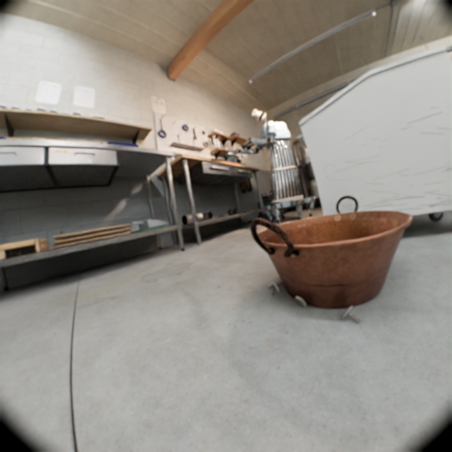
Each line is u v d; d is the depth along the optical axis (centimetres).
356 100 48.3
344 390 11.5
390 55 173.9
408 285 23.6
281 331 25.4
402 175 42.7
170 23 131.9
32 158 56.5
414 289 21.6
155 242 167.5
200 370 19.6
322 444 6.9
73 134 111.4
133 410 12.4
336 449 6.0
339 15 125.1
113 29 115.5
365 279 22.7
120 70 146.4
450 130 27.9
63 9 68.9
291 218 223.4
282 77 264.3
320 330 22.7
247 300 39.6
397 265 32.3
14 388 9.6
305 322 26.0
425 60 26.7
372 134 47.4
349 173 56.2
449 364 7.2
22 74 68.8
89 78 119.1
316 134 62.4
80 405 11.3
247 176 222.9
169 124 197.3
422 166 37.2
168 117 197.0
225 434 9.8
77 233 75.5
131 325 33.3
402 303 20.1
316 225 54.6
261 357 20.5
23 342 20.9
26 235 79.2
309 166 305.7
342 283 24.0
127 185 151.3
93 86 123.4
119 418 10.9
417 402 6.2
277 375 16.6
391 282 27.2
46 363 17.1
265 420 10.8
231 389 15.7
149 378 18.0
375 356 13.8
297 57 212.4
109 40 127.5
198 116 246.2
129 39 136.8
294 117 344.2
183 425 11.0
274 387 14.9
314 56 207.1
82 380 15.6
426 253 30.7
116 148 95.2
